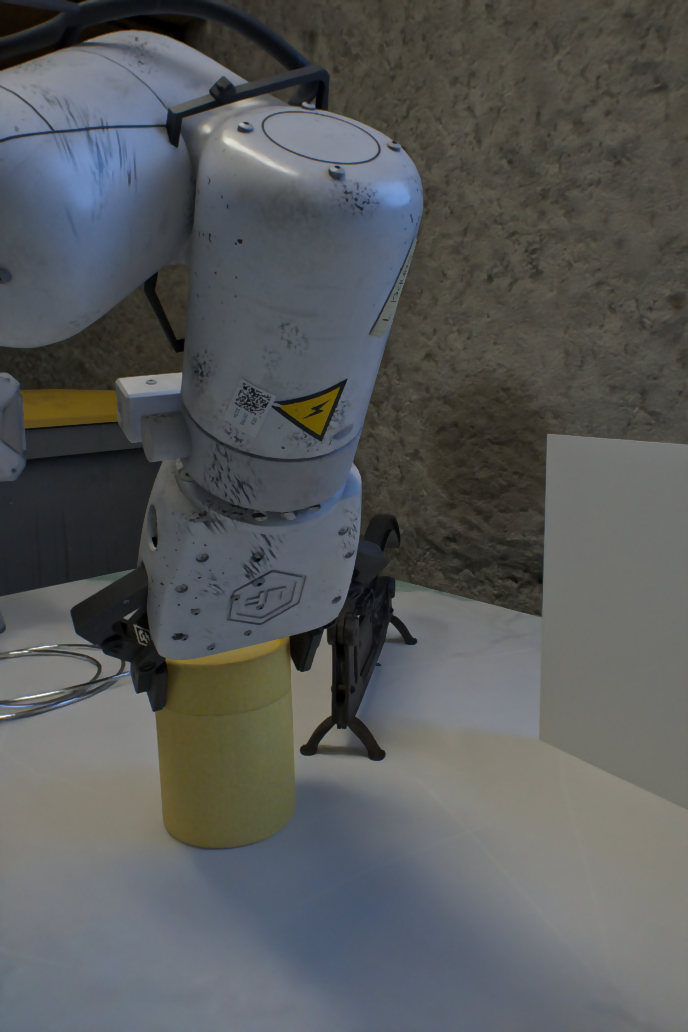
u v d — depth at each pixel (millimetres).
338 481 328
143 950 370
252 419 285
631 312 858
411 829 460
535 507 969
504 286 970
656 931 375
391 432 1153
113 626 388
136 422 378
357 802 490
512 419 976
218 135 246
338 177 234
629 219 840
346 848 444
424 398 1082
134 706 634
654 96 810
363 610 580
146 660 400
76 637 798
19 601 925
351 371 279
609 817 468
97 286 238
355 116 1107
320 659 724
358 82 1093
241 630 388
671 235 808
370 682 670
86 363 1819
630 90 827
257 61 1246
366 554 426
